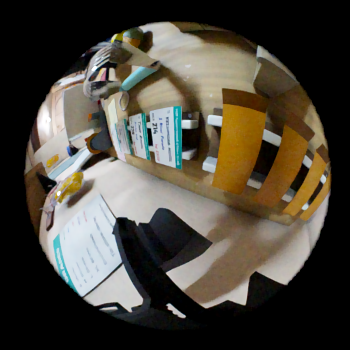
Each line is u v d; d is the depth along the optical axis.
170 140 0.122
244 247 0.096
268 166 0.082
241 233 0.121
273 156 0.071
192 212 0.175
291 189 0.057
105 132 0.308
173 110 0.093
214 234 0.131
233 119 0.065
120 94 0.161
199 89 0.089
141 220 0.157
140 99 0.147
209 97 0.090
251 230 0.119
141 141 0.158
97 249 0.080
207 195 0.196
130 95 0.150
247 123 0.059
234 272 0.063
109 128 0.303
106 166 0.353
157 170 0.251
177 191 0.225
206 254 0.103
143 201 0.198
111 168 0.332
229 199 0.166
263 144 0.075
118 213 0.164
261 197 0.084
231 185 0.106
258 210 0.132
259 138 0.058
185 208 0.183
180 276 0.074
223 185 0.113
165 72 0.086
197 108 0.110
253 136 0.062
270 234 0.092
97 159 0.453
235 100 0.050
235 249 0.098
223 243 0.114
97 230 0.113
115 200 0.193
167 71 0.083
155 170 0.256
